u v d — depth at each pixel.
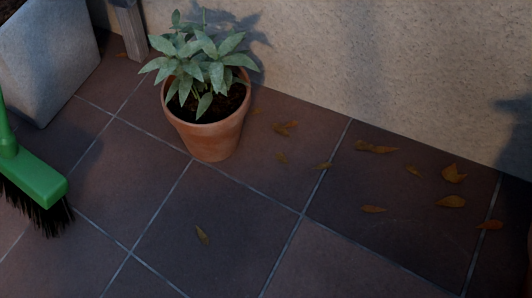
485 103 0.567
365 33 0.620
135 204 0.769
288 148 0.740
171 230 0.717
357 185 0.665
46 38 0.869
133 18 0.915
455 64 0.561
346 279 0.592
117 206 0.779
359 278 0.588
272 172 0.723
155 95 0.915
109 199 0.793
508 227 0.569
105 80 0.993
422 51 0.579
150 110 0.894
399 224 0.612
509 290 0.528
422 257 0.579
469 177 0.621
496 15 0.493
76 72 0.976
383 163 0.672
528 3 0.465
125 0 0.867
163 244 0.707
